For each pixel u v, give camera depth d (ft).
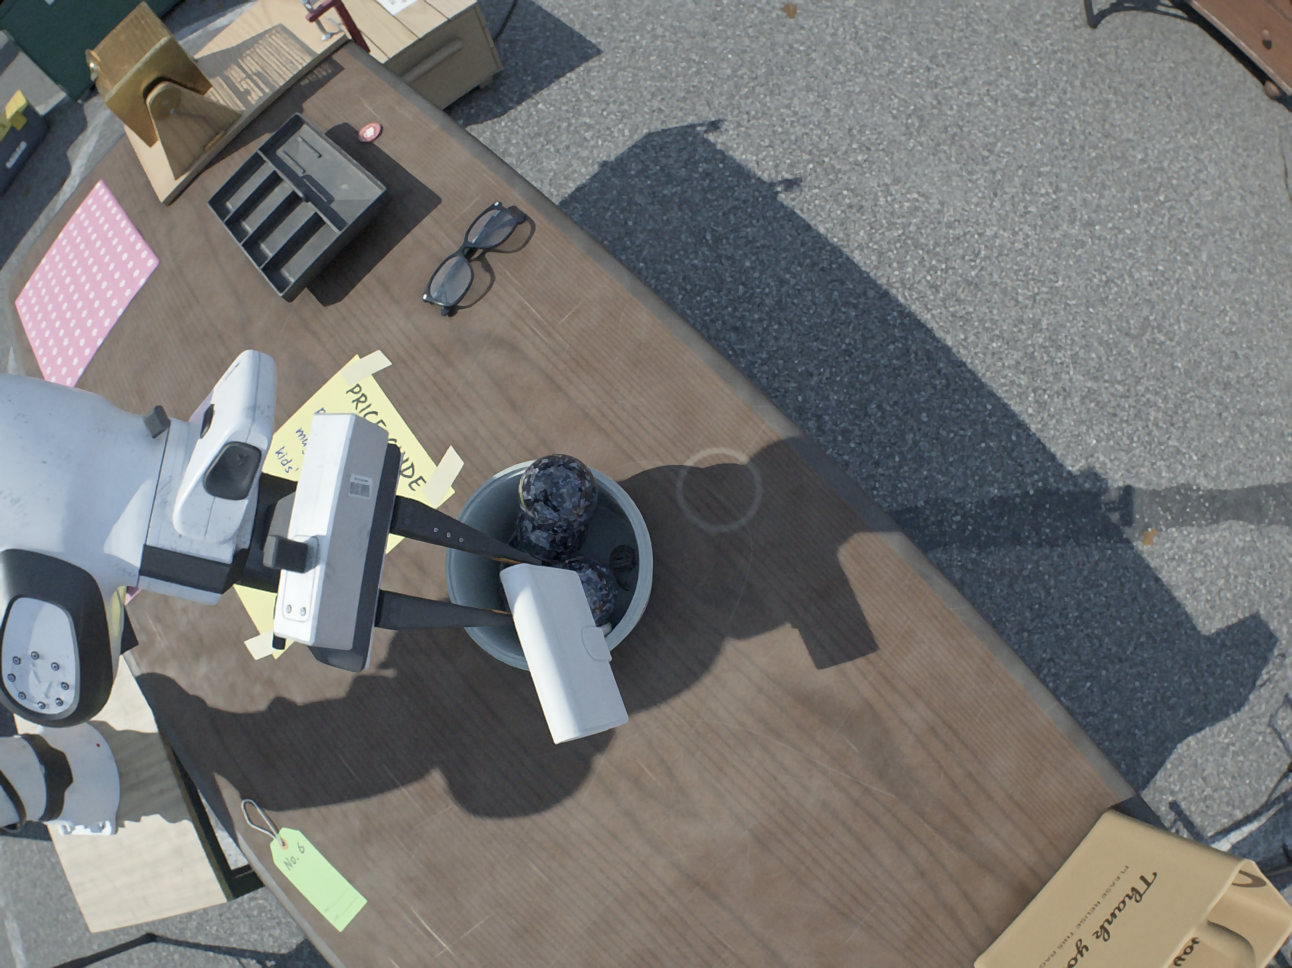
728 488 2.257
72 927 4.351
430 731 2.178
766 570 2.200
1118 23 5.372
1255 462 4.428
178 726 2.240
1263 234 4.795
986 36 5.372
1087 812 1.949
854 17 5.485
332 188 2.497
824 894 1.984
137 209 2.777
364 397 2.420
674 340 2.366
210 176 2.748
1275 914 1.168
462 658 2.217
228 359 2.516
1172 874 1.374
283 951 4.275
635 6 5.675
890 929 1.938
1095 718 4.214
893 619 2.139
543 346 2.399
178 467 0.939
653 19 5.619
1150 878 1.448
